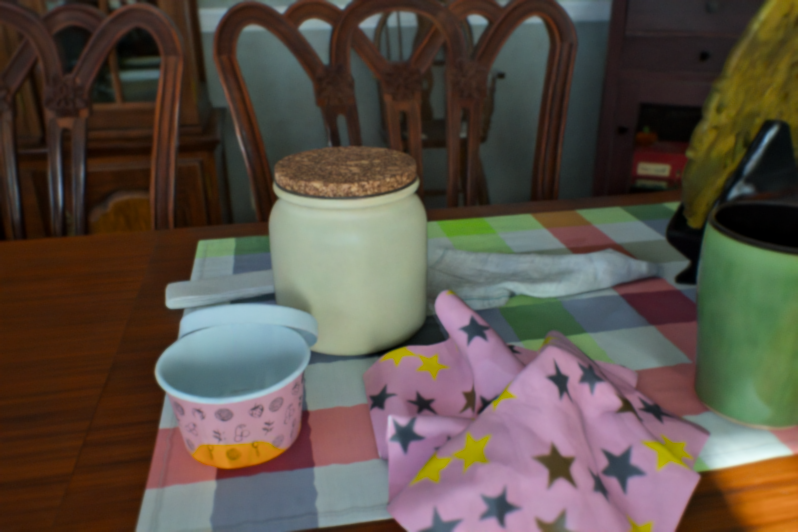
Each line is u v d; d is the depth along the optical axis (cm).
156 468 39.1
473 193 104.0
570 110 243.6
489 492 31.6
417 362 45.3
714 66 180.7
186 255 68.2
